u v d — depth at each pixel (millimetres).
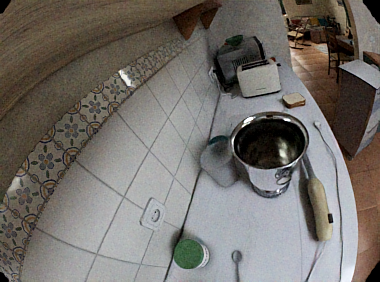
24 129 154
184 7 346
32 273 88
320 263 208
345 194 287
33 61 98
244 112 812
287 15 3612
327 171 374
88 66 265
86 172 248
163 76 497
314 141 475
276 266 277
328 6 2237
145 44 432
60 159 205
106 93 299
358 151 829
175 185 499
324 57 2282
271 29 1029
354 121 748
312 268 213
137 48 400
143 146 391
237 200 486
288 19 3681
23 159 149
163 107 483
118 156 319
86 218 229
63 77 216
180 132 561
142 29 386
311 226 300
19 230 108
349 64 646
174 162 508
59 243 167
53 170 191
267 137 439
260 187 397
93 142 268
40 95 178
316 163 417
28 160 153
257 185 400
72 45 156
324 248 222
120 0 121
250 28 1099
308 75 2123
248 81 803
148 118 417
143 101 404
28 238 118
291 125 344
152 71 445
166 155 474
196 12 557
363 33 439
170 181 477
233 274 315
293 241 302
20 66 79
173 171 498
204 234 449
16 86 100
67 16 80
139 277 297
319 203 297
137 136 376
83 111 251
